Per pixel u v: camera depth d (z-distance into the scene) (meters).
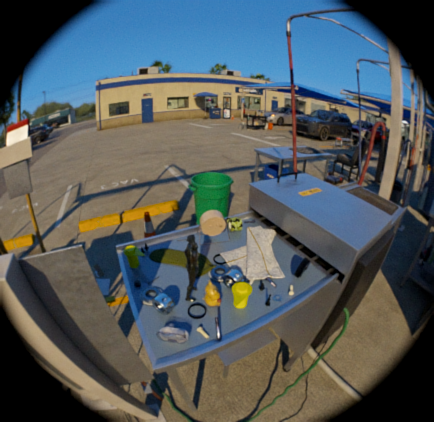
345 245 0.653
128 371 0.536
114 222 2.748
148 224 2.130
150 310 0.587
